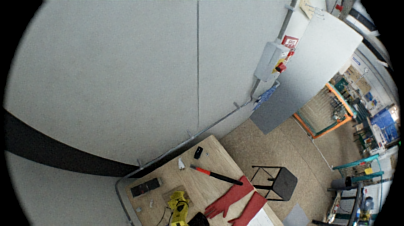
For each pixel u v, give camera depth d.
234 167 0.610
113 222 0.260
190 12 0.152
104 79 0.157
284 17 0.263
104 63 0.135
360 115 1.561
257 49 0.380
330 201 0.847
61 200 0.110
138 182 0.539
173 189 0.529
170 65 0.241
